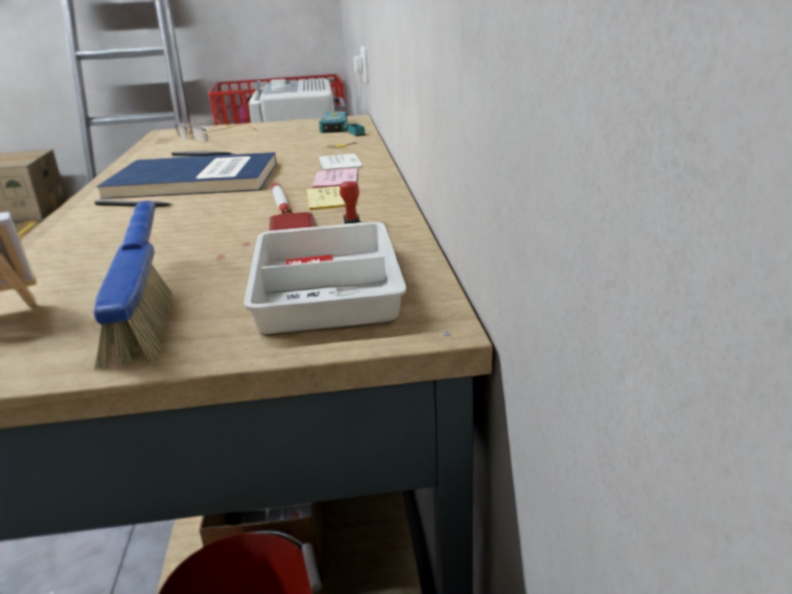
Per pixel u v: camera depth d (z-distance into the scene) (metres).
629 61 0.278
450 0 0.615
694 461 0.257
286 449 0.590
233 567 1.057
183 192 1.057
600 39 0.304
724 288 0.226
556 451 0.430
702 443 0.250
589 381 0.359
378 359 0.549
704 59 0.225
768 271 0.202
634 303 0.296
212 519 1.200
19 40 2.659
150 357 0.558
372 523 1.321
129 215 0.966
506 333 0.529
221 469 0.590
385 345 0.567
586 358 0.360
